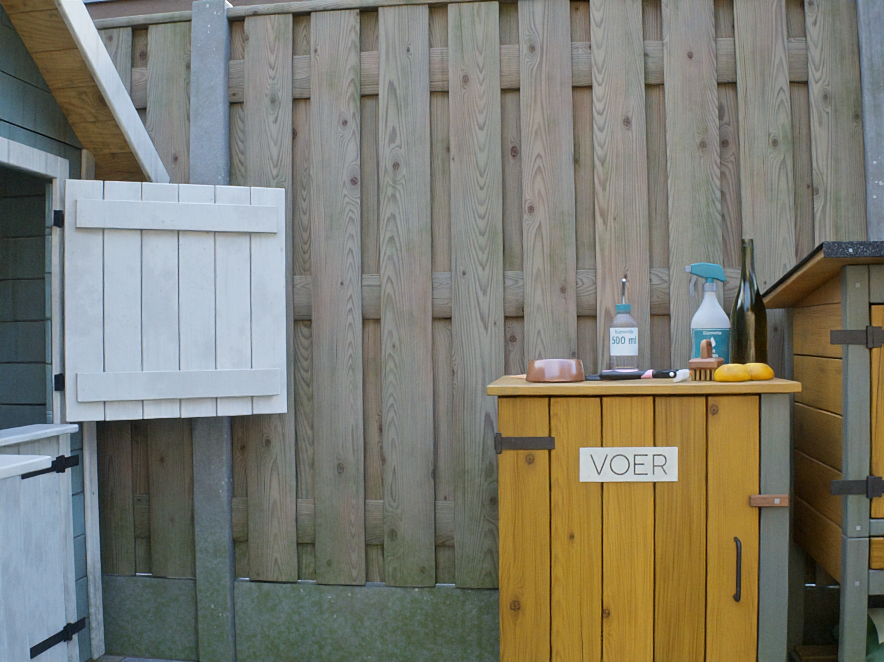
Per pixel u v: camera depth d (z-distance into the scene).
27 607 2.237
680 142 2.624
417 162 2.714
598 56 2.652
